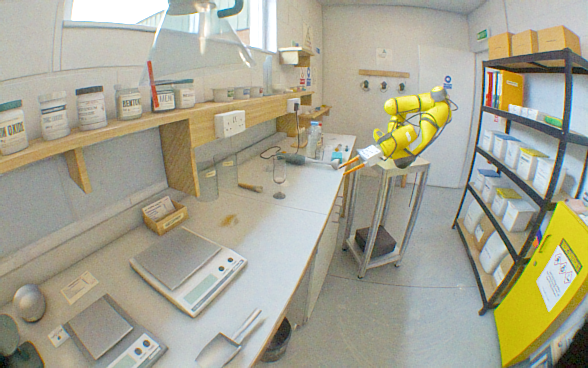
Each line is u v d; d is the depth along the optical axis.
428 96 1.077
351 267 1.524
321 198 0.930
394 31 2.637
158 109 0.627
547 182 0.542
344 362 0.746
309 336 0.956
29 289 0.199
